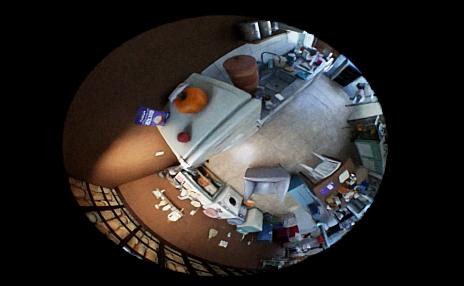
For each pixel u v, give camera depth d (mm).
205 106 378
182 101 302
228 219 1368
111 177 517
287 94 667
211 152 540
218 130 373
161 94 436
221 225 1272
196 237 748
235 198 1692
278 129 1508
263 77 720
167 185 1491
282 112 1414
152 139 767
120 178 685
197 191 1381
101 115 184
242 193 1997
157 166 1348
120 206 448
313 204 869
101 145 283
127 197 685
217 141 400
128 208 563
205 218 1287
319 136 1161
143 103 392
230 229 1240
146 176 1293
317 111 1083
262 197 1798
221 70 506
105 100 151
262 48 318
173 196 1363
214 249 571
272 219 1545
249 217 1503
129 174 823
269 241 806
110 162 437
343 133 847
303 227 687
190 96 279
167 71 295
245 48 305
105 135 285
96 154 258
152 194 1091
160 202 1010
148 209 790
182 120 446
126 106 304
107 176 449
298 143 1381
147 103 417
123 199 618
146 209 765
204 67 409
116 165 529
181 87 366
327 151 1101
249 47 296
